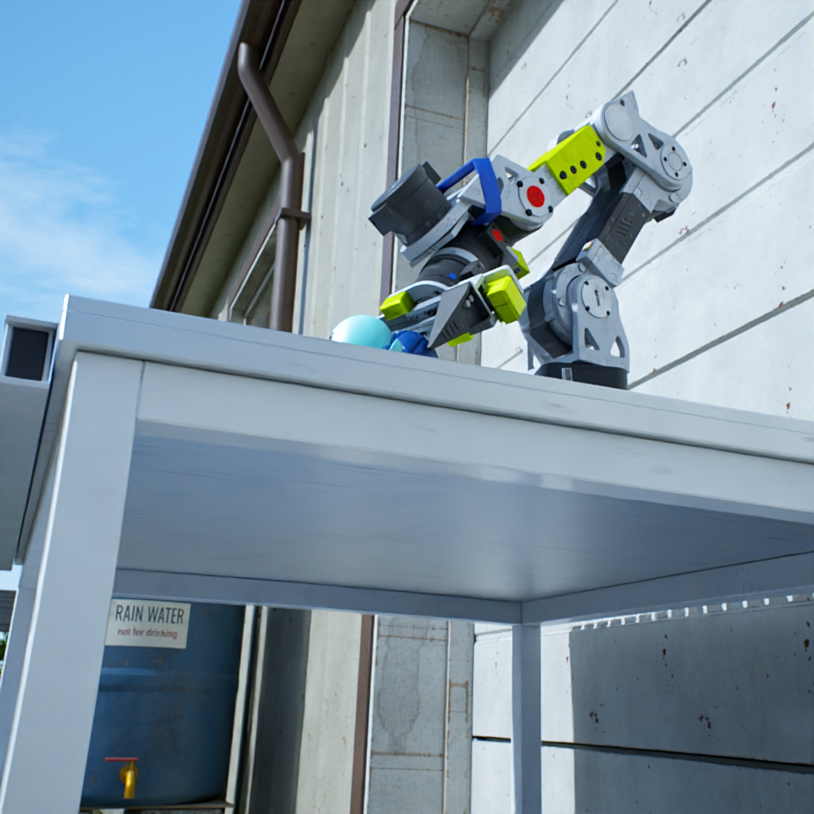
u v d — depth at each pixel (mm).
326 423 667
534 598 1723
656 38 1863
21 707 565
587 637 1789
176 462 893
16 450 809
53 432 812
